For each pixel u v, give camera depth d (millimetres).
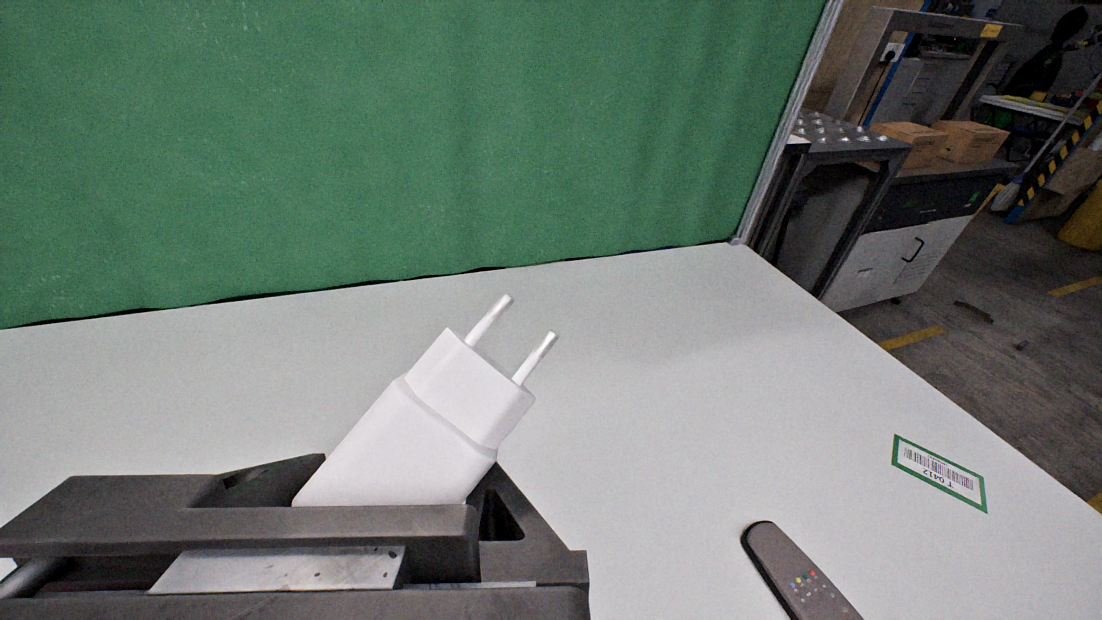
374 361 599
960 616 414
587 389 596
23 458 446
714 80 745
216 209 595
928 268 2062
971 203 1847
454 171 672
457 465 115
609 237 862
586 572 99
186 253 609
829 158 1249
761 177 898
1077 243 3058
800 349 710
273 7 491
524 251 807
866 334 2001
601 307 747
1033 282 2578
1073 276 2695
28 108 469
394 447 114
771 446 550
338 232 672
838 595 400
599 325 708
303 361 586
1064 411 1721
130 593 76
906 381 673
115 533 78
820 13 735
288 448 484
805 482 514
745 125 822
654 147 782
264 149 567
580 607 68
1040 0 5029
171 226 582
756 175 908
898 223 1712
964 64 4997
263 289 686
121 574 82
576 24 611
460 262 774
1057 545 482
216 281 651
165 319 623
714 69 732
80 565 83
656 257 903
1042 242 3082
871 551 456
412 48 560
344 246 689
